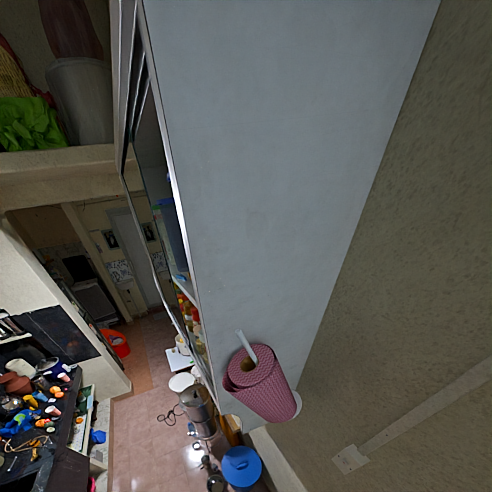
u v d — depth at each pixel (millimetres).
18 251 1333
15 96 867
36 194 1254
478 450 256
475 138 176
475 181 184
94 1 926
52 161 961
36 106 865
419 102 197
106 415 2365
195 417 1439
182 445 2074
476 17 156
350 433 470
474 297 211
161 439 2157
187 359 2134
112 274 3853
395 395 332
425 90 191
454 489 301
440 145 195
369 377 366
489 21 152
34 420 1545
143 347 3628
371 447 412
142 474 1898
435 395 270
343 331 381
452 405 264
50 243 3412
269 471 1387
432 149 201
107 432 2179
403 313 277
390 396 341
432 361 267
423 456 327
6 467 1268
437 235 219
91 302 3813
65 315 1702
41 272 1529
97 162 1018
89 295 3731
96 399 2517
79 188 1308
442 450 296
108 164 1073
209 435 1741
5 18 878
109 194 1383
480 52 160
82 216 3139
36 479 1186
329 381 471
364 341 348
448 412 271
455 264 215
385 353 322
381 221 262
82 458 1558
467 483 282
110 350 2741
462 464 279
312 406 578
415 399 305
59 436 1405
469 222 196
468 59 166
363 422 420
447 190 201
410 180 223
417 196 223
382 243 270
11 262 1347
